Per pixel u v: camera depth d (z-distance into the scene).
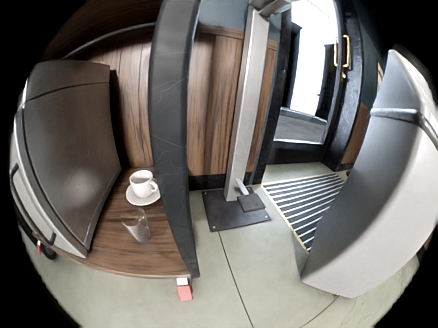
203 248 0.461
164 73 0.057
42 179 0.071
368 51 0.451
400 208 0.092
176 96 0.066
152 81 0.058
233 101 0.552
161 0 0.129
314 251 0.394
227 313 0.247
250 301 0.288
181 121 0.075
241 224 0.575
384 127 0.183
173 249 0.282
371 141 0.267
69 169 0.169
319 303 0.229
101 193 0.320
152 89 0.060
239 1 0.276
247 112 0.471
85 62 0.137
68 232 0.123
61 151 0.137
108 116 0.361
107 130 0.367
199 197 0.704
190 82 0.461
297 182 0.925
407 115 0.066
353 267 0.184
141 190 0.378
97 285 0.179
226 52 0.426
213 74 0.467
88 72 0.171
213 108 0.546
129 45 0.286
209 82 0.484
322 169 1.170
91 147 0.272
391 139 0.145
